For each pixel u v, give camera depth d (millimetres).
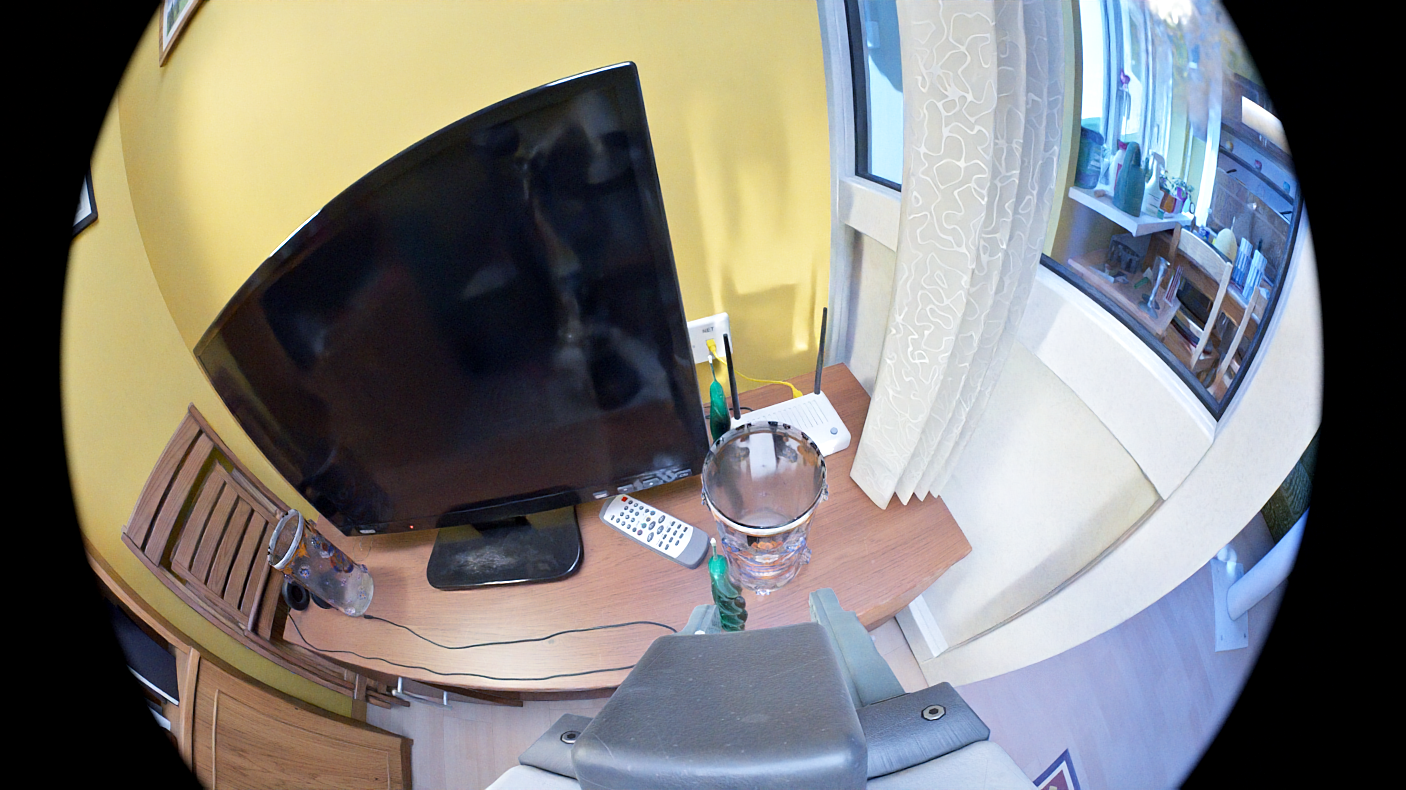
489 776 447
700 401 393
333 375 265
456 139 195
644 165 243
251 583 304
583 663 345
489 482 403
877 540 407
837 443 506
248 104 159
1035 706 341
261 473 511
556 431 375
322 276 210
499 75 332
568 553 453
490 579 425
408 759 413
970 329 271
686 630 119
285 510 505
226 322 173
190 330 262
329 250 201
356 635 334
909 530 403
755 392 658
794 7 343
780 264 587
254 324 195
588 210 255
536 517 504
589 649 359
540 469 406
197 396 302
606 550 468
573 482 431
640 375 355
